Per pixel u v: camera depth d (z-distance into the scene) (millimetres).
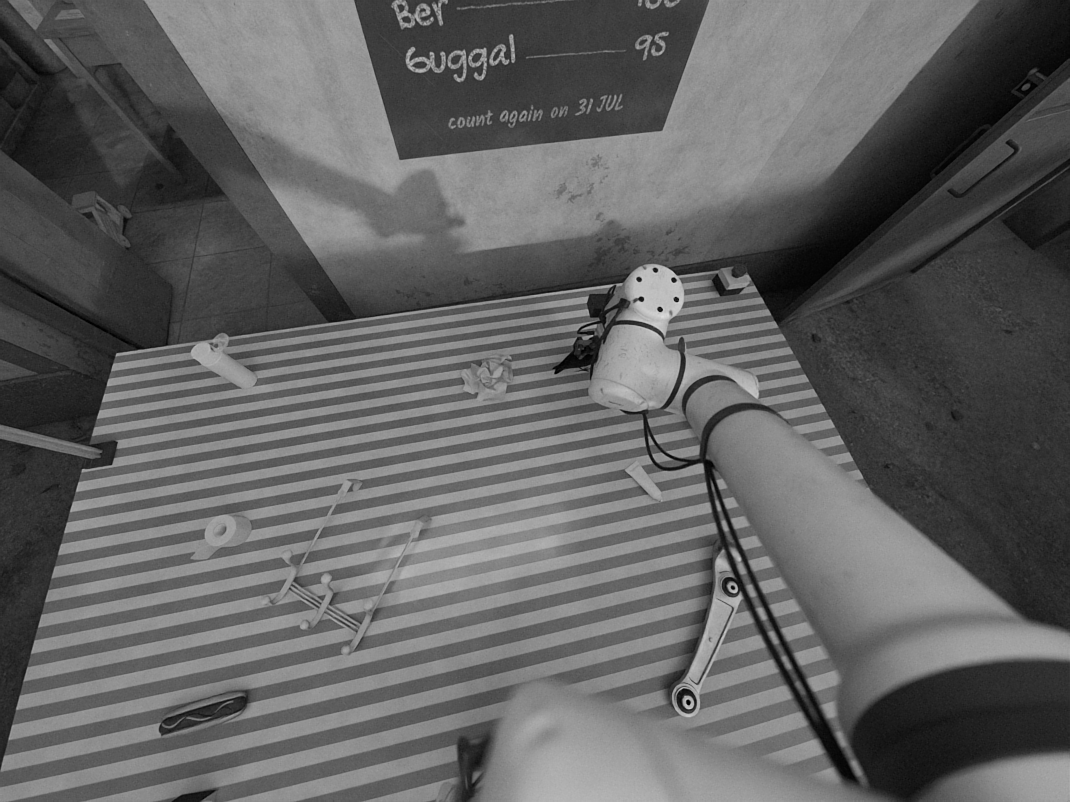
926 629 147
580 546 782
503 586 745
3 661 1228
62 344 1312
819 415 929
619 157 1071
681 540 793
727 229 1479
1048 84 882
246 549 757
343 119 822
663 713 667
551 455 862
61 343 1309
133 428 854
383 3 666
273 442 852
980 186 1317
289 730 639
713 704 675
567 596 742
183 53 662
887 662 147
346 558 757
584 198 1178
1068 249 2268
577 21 756
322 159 888
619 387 522
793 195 1384
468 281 1408
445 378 936
